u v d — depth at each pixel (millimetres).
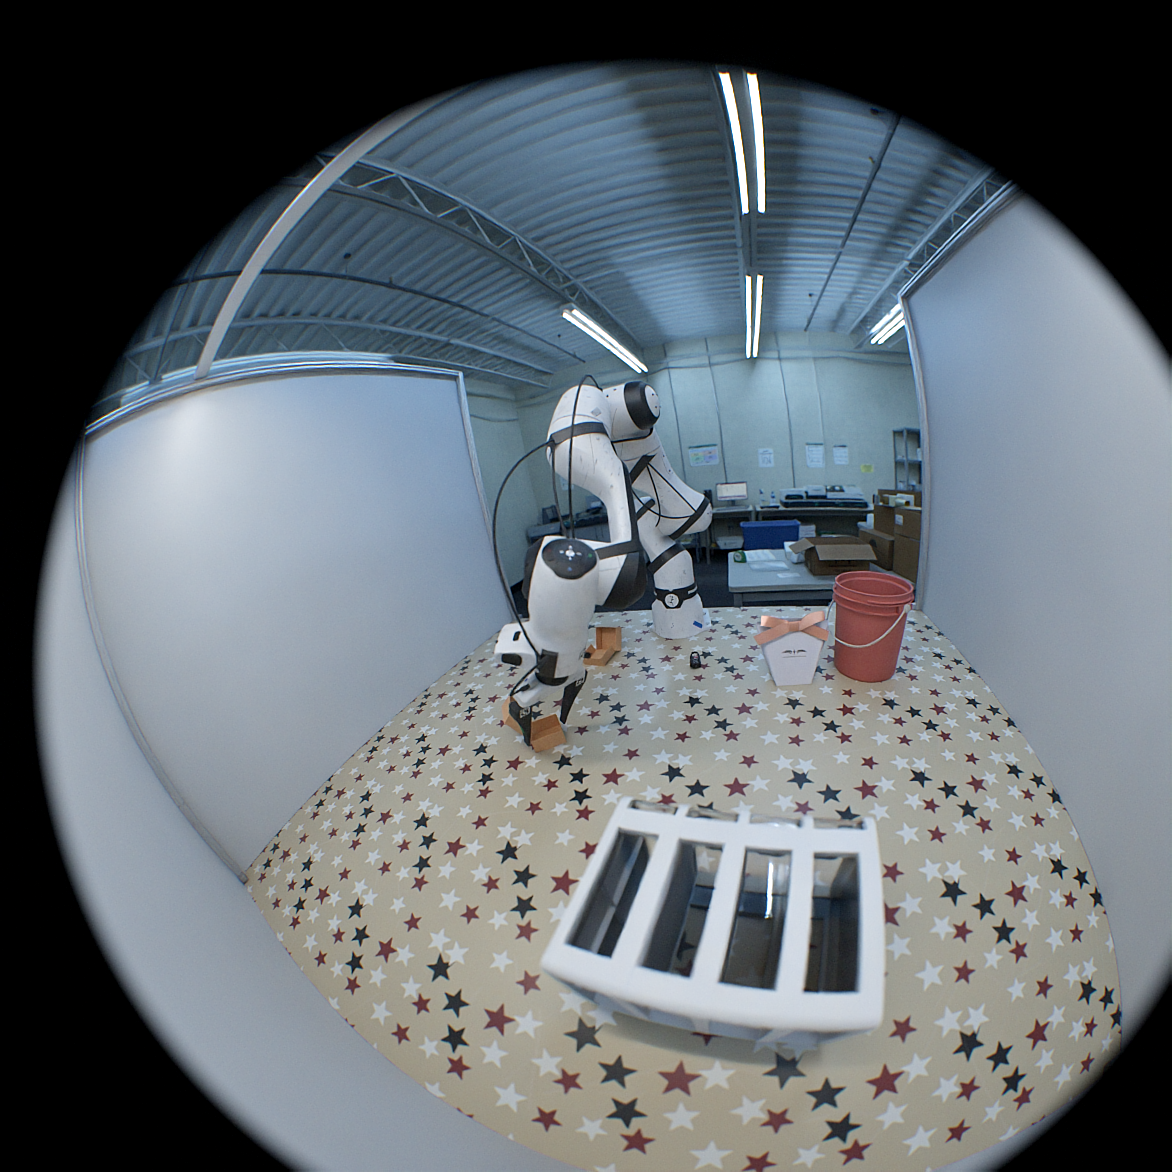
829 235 1190
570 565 407
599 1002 277
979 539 575
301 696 606
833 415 3940
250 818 435
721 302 2739
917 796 430
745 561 2010
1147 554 119
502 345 3048
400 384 734
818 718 632
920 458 3612
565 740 689
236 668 442
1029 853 273
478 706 862
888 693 651
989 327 260
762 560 2015
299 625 598
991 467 460
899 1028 182
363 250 681
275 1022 87
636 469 766
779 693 722
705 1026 193
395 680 888
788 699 699
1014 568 459
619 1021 262
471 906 397
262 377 324
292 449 487
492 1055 219
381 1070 146
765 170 595
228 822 378
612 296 2443
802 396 3926
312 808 570
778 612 1082
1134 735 160
